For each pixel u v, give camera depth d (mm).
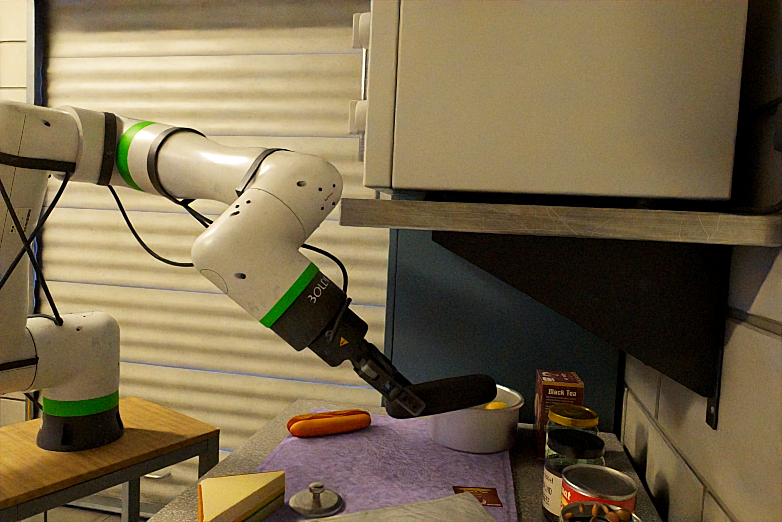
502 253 639
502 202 723
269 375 2204
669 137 521
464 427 888
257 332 2204
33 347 984
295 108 2152
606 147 532
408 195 706
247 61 2188
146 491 2323
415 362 1109
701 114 514
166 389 2297
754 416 511
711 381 602
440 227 534
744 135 569
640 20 520
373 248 2107
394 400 742
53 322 1035
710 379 602
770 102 519
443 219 533
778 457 464
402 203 540
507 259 638
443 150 564
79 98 2349
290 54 2158
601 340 1035
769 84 522
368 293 2119
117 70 2298
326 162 764
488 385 757
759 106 540
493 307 1072
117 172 937
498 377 1078
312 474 791
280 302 680
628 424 988
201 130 2237
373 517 678
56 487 931
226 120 2220
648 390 868
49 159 860
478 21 549
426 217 536
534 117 544
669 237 493
